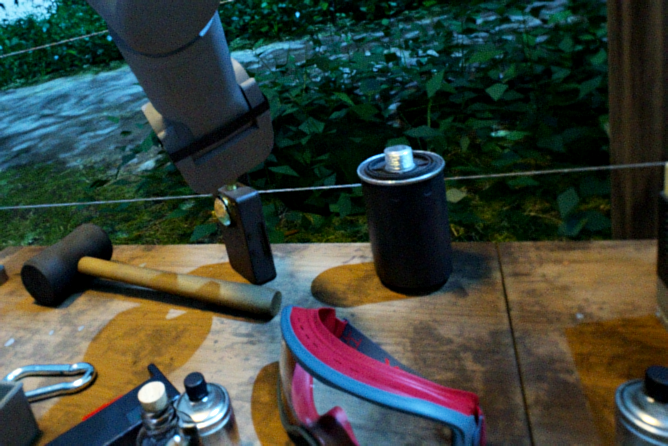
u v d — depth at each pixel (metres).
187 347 0.482
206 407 0.330
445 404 0.289
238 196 0.528
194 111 0.337
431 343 0.417
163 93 0.318
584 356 0.370
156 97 0.327
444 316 0.444
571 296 0.433
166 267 0.645
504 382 0.364
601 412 0.326
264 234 0.541
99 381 0.463
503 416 0.338
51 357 0.515
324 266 0.565
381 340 0.433
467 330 0.422
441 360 0.397
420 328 0.436
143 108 0.389
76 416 0.427
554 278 0.460
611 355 0.366
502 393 0.356
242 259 0.562
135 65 0.298
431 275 0.469
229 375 0.433
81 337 0.538
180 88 0.311
